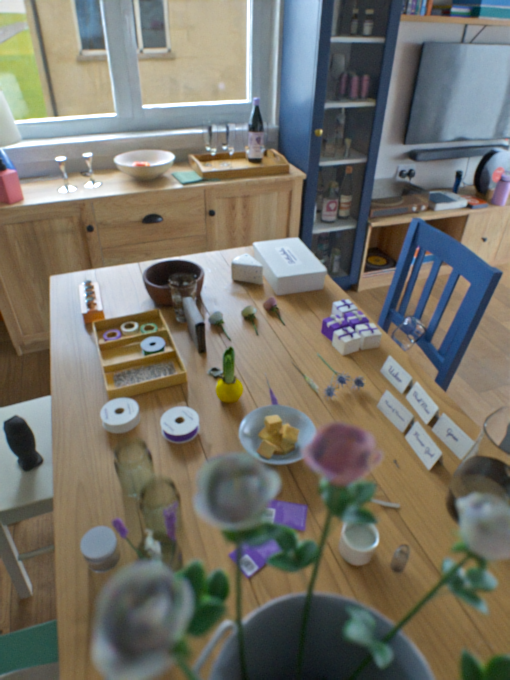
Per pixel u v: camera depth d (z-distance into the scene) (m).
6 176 1.857
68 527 0.791
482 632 0.660
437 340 2.514
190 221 2.236
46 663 0.867
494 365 2.344
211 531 0.791
